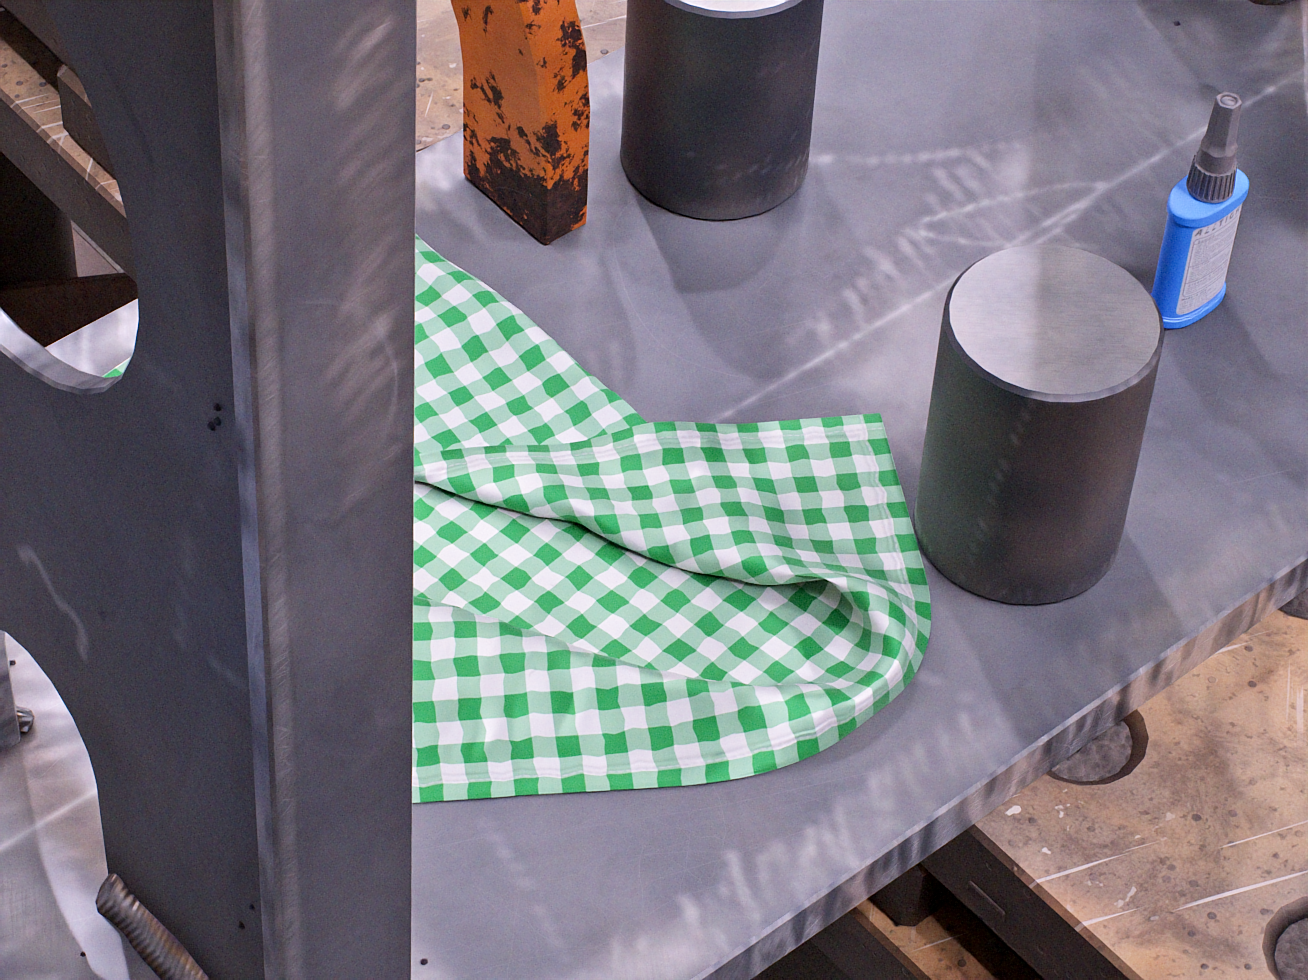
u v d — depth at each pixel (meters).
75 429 0.994
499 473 1.301
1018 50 1.497
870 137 1.454
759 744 1.221
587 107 1.362
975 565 1.271
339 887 1.007
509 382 1.343
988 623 1.274
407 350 0.857
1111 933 1.213
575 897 1.182
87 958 1.156
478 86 1.378
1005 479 1.232
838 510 1.308
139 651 1.042
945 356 1.225
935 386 1.245
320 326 0.825
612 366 1.356
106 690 1.084
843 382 1.355
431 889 1.182
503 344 1.353
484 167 1.406
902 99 1.471
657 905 1.182
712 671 1.251
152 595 1.009
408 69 0.786
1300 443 1.344
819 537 1.297
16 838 1.188
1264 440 1.344
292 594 0.891
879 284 1.394
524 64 1.340
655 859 1.195
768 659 1.256
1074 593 1.282
